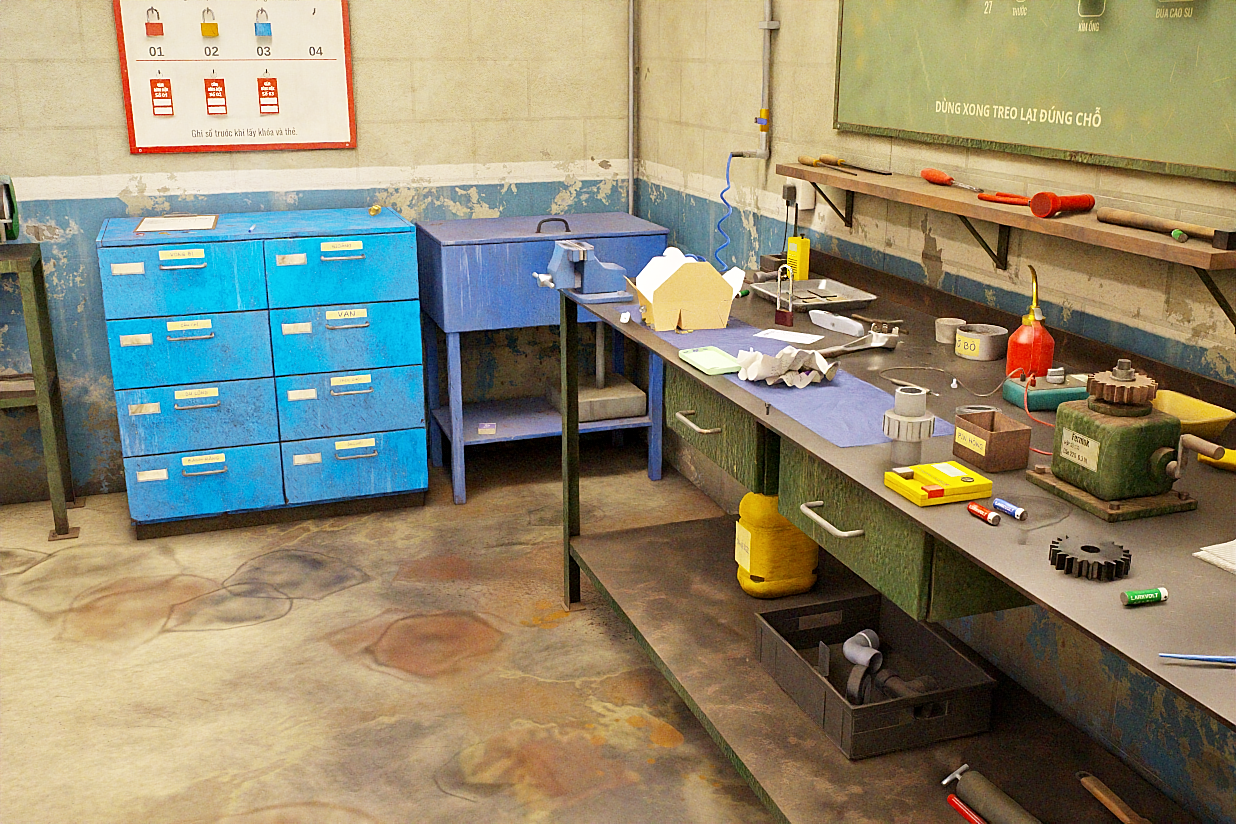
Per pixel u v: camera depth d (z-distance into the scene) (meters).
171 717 2.751
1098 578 1.374
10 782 2.510
